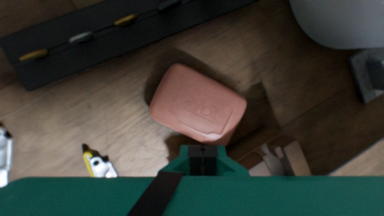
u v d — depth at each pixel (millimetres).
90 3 236
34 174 253
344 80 320
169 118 248
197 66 272
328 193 116
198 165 164
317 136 327
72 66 210
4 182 243
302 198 113
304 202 111
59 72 208
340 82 320
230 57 279
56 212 107
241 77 286
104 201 112
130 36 216
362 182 122
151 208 100
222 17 268
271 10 280
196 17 226
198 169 165
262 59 288
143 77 260
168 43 260
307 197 113
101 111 257
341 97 324
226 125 262
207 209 108
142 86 262
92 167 257
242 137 299
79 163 262
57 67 207
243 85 289
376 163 1519
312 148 329
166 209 108
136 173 278
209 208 108
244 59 283
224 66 279
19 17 225
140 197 107
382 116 347
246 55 283
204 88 251
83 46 209
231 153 278
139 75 259
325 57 307
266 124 306
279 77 298
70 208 109
